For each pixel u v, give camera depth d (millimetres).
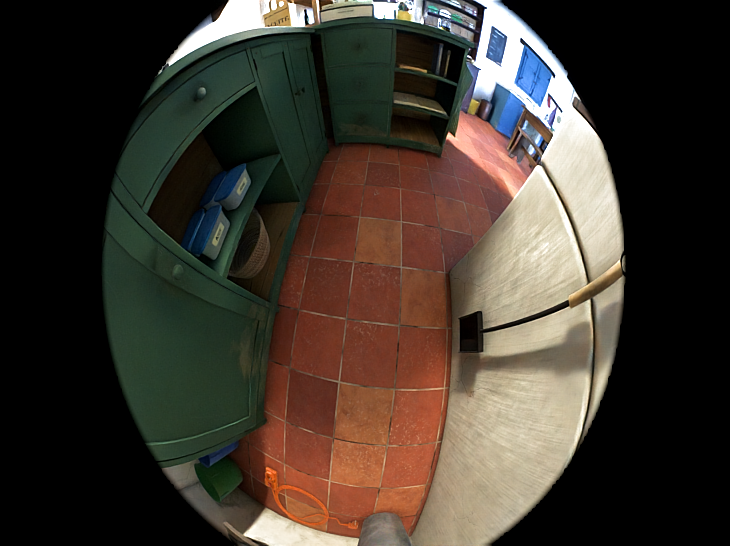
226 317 368
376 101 815
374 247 804
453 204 907
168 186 244
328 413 538
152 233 101
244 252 710
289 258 800
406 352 624
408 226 845
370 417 530
